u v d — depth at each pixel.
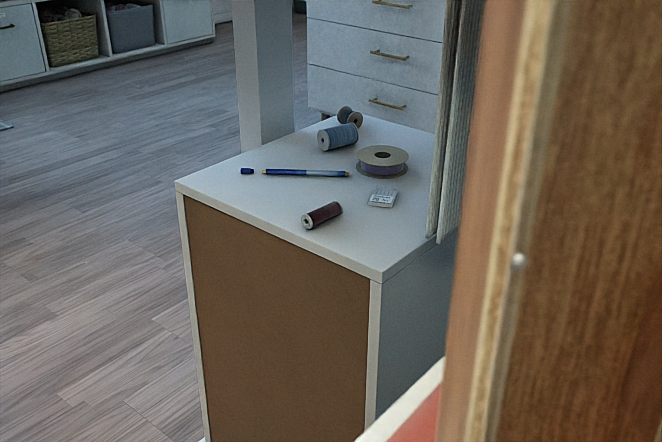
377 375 0.796
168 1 3.825
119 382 1.491
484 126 0.155
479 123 0.159
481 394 0.174
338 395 0.864
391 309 0.769
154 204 2.249
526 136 0.139
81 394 1.458
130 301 1.760
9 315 1.706
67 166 2.518
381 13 2.342
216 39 4.267
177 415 1.404
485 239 0.157
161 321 1.685
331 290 0.795
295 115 3.030
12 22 3.198
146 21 3.782
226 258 0.916
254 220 0.839
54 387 1.477
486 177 0.155
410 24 2.282
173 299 1.769
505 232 0.150
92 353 1.577
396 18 2.309
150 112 3.052
